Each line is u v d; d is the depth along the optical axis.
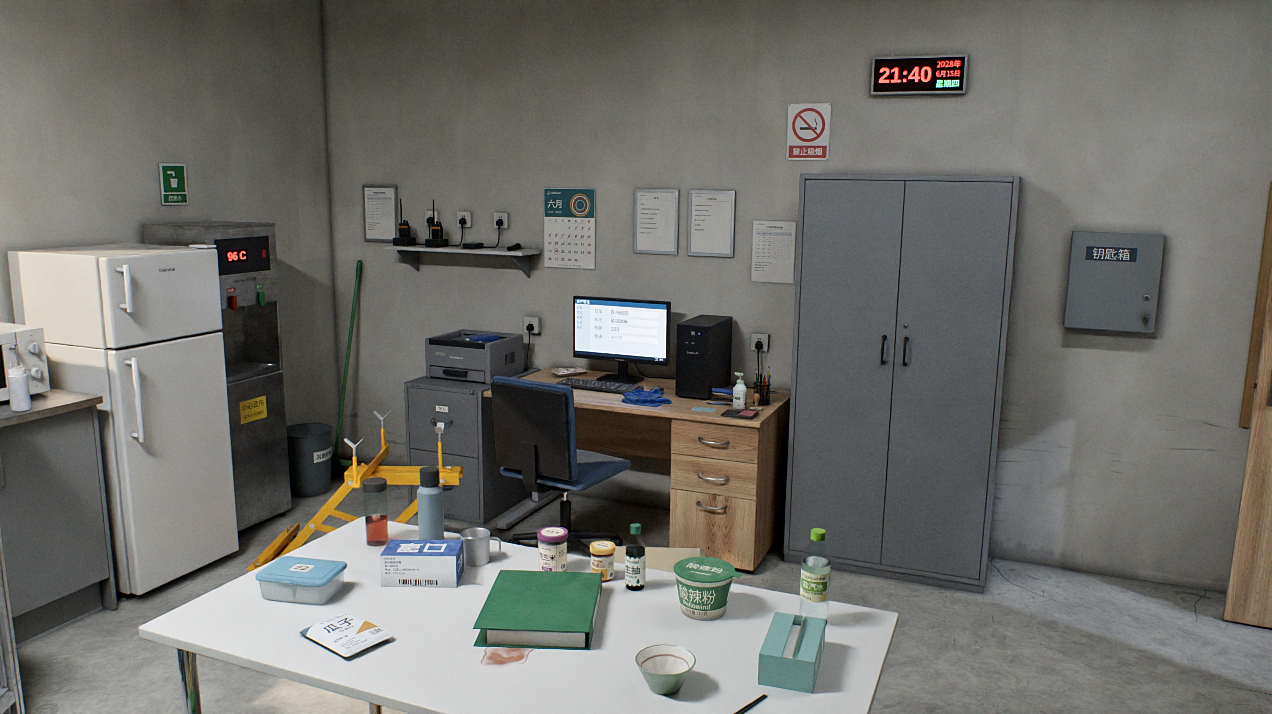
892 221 3.925
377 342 5.631
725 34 4.514
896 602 3.958
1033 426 4.272
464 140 5.167
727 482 4.164
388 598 2.278
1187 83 3.811
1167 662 3.464
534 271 5.136
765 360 4.713
